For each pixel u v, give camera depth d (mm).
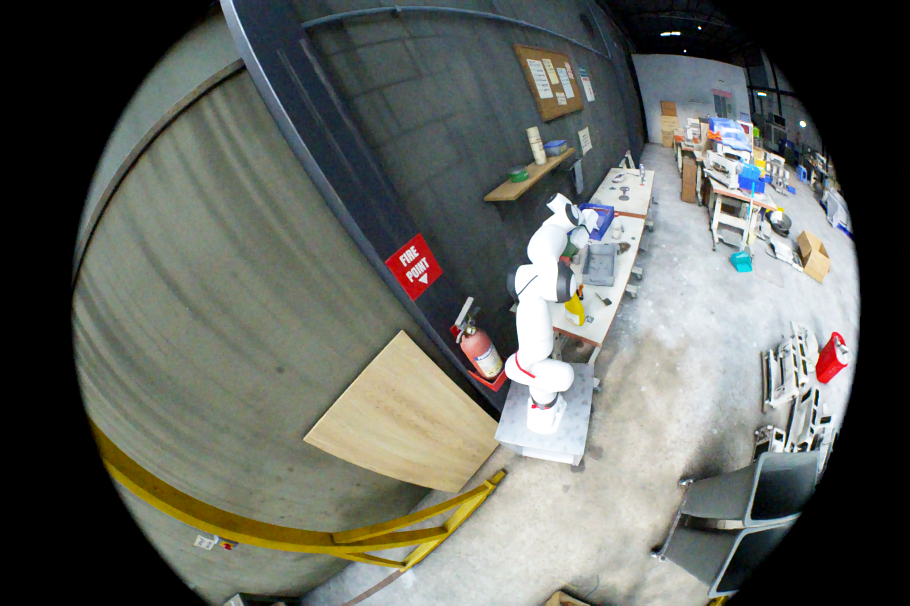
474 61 687
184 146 189
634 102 3329
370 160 490
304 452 683
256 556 423
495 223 1088
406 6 352
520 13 679
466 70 687
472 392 1356
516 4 623
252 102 286
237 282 442
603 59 1681
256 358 521
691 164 1894
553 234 654
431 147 737
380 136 601
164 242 238
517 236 1237
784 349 536
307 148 375
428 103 656
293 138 371
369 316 778
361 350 787
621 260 1212
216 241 368
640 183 1712
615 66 1962
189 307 338
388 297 811
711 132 1105
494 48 713
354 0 249
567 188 1522
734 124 776
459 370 1131
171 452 239
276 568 505
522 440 926
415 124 661
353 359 772
